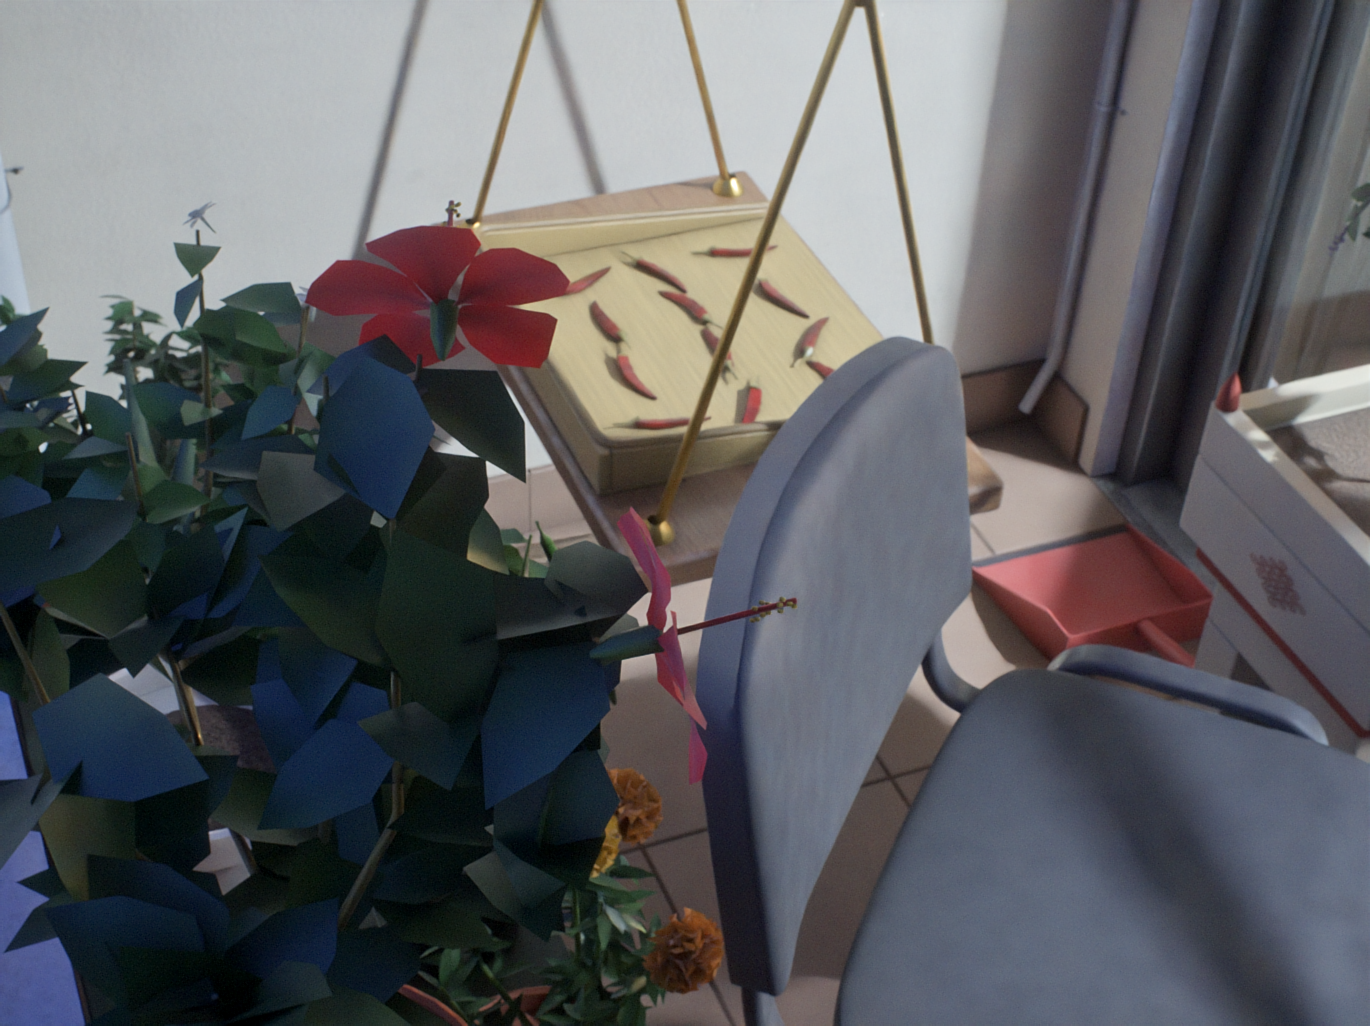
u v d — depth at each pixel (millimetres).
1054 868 1629
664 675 790
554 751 729
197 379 1975
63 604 867
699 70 2222
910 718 2417
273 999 735
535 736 735
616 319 2123
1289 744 1719
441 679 733
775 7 2318
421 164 2266
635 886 2205
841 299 2170
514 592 763
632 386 2030
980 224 2633
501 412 816
